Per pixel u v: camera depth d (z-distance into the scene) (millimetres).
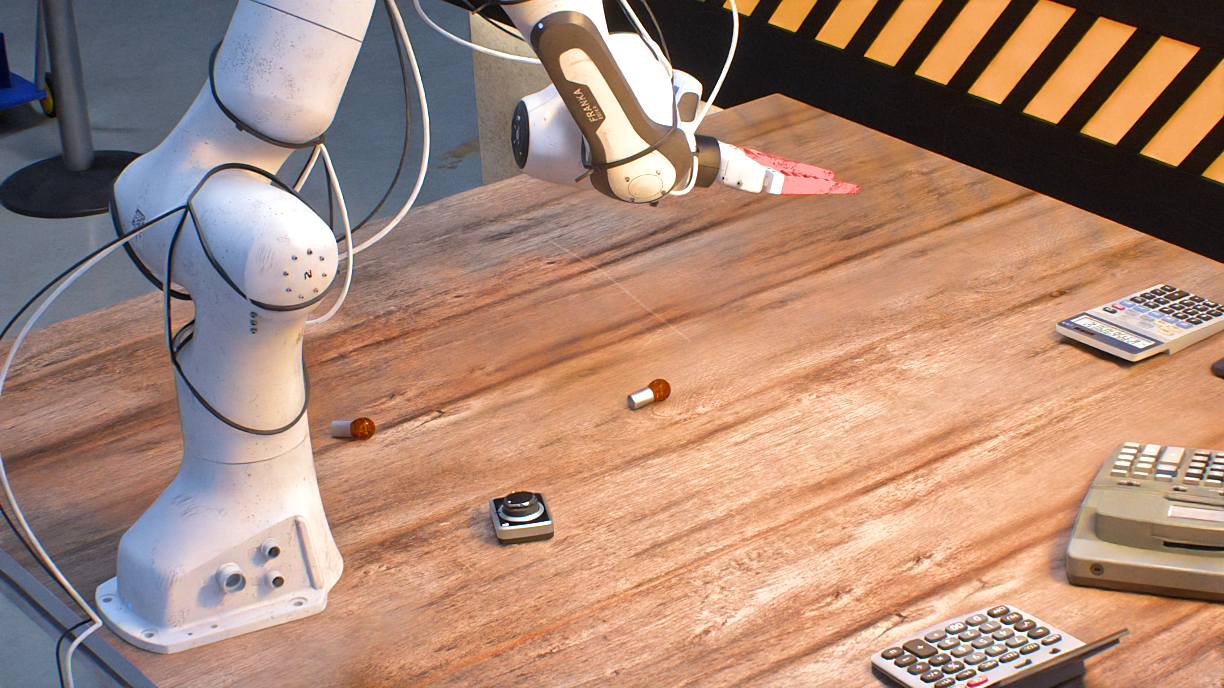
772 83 3661
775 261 2999
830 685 2205
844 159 3267
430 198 5226
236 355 2262
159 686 2262
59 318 4809
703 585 2365
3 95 5711
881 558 2389
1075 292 2878
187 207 2221
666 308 2901
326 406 2732
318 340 2878
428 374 2786
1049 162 3256
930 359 2750
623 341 2832
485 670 2258
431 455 2621
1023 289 2893
